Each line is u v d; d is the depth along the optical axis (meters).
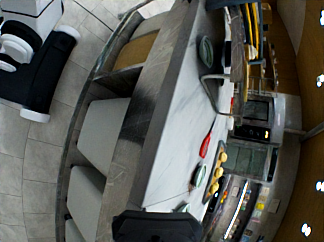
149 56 0.404
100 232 0.312
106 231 0.300
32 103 0.447
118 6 0.874
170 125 0.256
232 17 0.289
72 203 0.660
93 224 0.486
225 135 0.895
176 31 0.372
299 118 1.904
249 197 2.165
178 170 0.319
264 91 2.369
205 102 0.410
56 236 0.559
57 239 0.559
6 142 0.430
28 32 0.132
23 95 0.419
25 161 0.547
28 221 0.491
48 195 0.677
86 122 0.776
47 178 0.682
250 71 2.652
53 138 0.718
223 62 0.599
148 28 0.724
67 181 0.818
